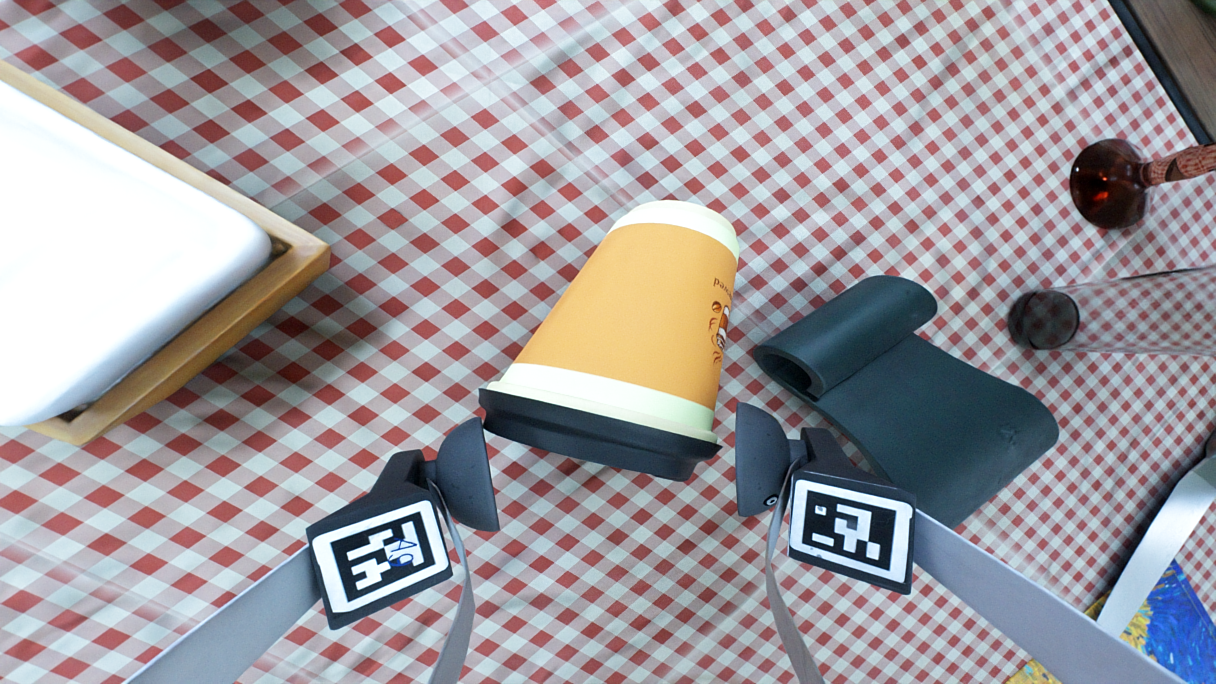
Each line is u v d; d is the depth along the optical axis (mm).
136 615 137
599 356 102
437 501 91
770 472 90
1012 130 219
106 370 95
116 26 128
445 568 74
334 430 148
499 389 106
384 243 149
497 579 165
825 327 160
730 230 137
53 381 91
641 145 171
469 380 159
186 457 138
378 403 151
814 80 189
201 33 133
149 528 137
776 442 94
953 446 168
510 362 162
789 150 187
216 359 136
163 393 120
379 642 156
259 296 110
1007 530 234
